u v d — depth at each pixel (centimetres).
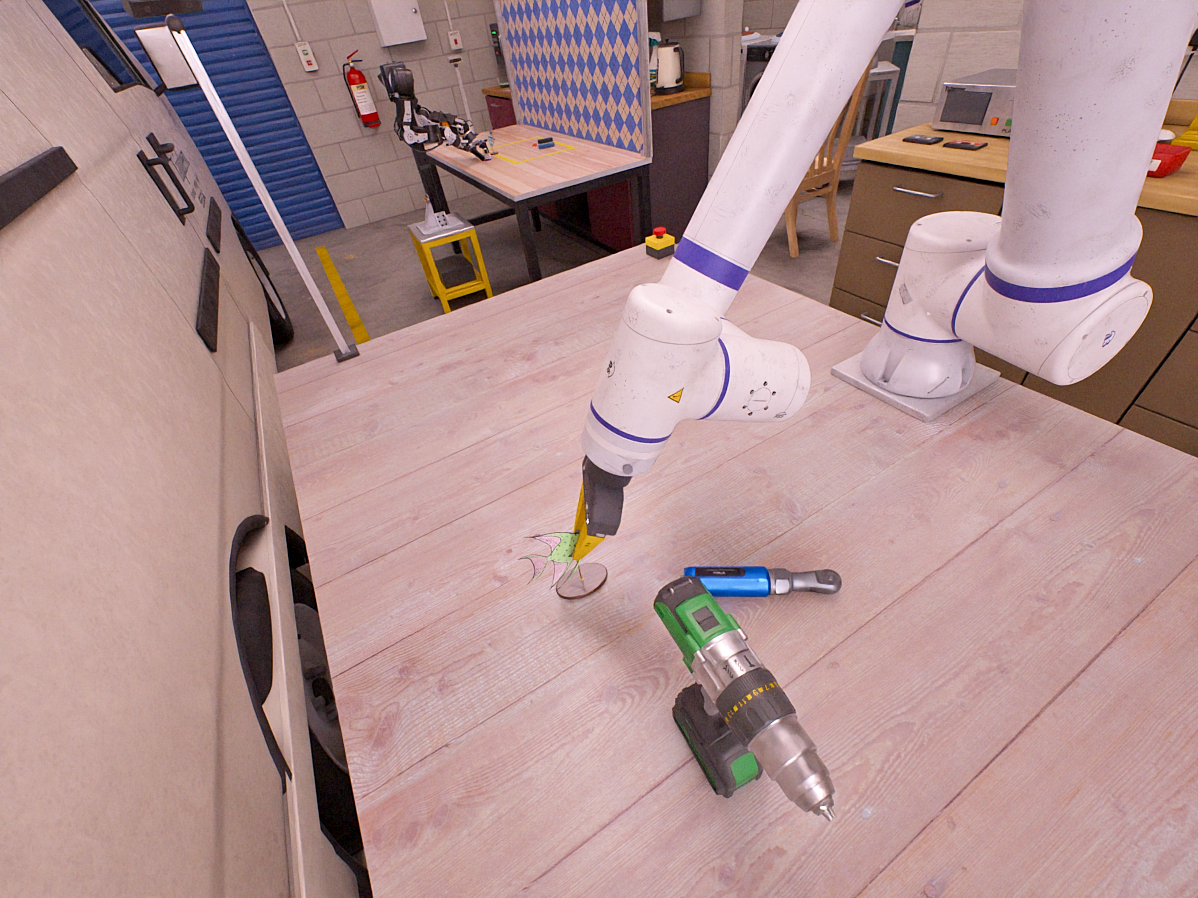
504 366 126.6
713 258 61.4
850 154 379.3
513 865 53.0
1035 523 75.8
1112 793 51.6
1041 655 62.1
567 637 71.2
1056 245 63.1
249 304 213.4
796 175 57.9
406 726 64.8
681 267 63.5
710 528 82.2
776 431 97.3
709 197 60.6
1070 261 64.1
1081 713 57.1
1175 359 124.6
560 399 113.4
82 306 77.3
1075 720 56.6
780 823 53.0
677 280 64.0
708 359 51.4
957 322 83.4
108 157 123.3
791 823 52.9
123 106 162.4
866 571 73.2
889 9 50.7
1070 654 61.8
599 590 76.1
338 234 474.6
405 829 56.5
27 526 48.2
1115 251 62.9
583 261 357.3
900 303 91.9
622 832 54.0
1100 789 51.9
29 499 50.0
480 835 55.3
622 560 79.6
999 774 53.9
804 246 332.0
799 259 318.5
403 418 115.2
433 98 460.0
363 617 77.5
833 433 95.1
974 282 79.5
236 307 188.0
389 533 89.7
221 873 53.2
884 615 68.1
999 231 72.9
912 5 327.3
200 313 131.5
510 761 60.4
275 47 392.9
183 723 56.8
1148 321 126.0
